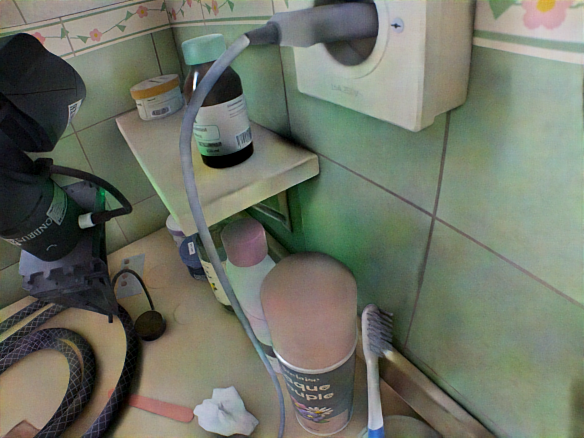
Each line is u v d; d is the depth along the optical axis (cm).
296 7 14.6
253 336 20.5
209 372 34.7
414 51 10.7
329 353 18.2
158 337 38.7
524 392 17.8
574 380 14.4
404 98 12.2
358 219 26.1
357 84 13.9
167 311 42.1
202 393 32.7
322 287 17.3
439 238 19.5
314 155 26.6
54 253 22.2
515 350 17.4
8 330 40.7
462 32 11.6
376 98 13.4
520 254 14.9
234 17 27.4
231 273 27.9
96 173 46.5
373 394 19.5
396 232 22.8
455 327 21.5
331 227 30.4
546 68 10.3
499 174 14.2
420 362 27.3
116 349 37.7
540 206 13.0
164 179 26.4
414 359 28.0
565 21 9.1
